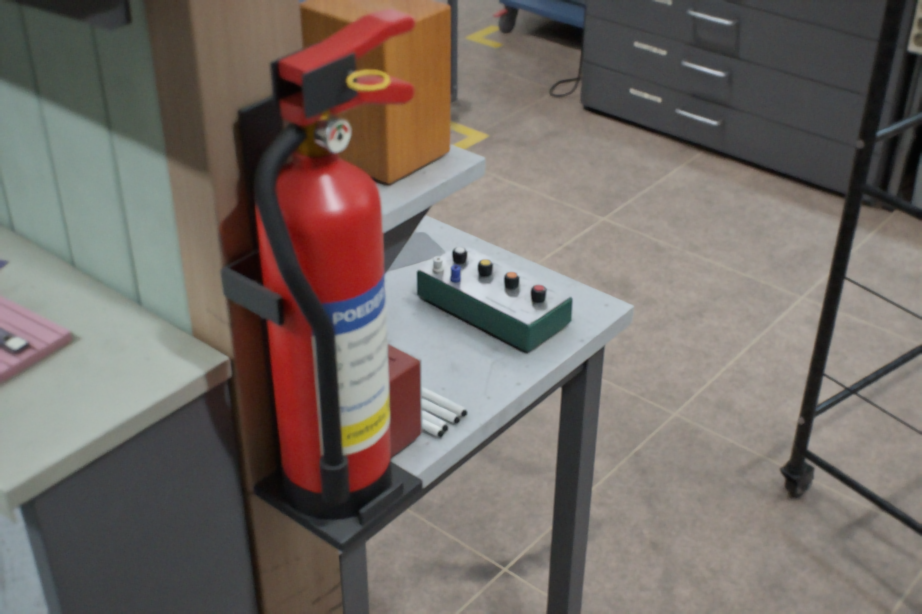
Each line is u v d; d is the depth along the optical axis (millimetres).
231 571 1115
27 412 937
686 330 2914
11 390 959
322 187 883
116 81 937
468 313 1529
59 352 1001
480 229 3299
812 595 2224
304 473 1017
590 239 3259
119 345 1010
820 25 3262
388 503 1051
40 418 931
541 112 3910
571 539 1764
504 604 2202
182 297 1016
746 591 2231
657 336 2893
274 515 1126
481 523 2372
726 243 3247
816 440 2583
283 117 868
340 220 881
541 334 1491
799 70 3351
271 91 921
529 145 3716
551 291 1523
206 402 1002
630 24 3648
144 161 961
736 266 3152
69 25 945
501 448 2555
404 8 1095
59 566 941
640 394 2709
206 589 1096
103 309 1053
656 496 2438
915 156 3558
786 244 3244
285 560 1168
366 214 894
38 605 1206
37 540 923
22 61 1019
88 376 975
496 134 3777
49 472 889
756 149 3551
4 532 1288
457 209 3388
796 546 2326
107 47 924
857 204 2043
